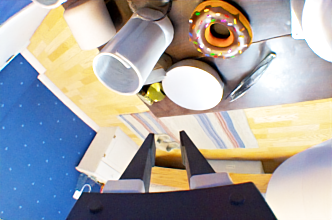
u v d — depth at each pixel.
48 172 1.620
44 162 1.607
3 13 0.451
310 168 0.099
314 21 0.164
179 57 0.376
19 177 1.383
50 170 1.641
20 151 1.438
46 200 1.539
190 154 0.123
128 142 2.069
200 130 1.477
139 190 0.085
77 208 0.066
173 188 1.643
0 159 1.276
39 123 1.629
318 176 0.090
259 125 1.199
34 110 1.603
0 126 1.322
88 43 0.317
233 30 0.255
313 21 0.165
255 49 0.301
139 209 0.065
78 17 0.280
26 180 1.430
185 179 1.611
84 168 1.771
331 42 0.137
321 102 0.863
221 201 0.065
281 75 0.317
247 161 1.603
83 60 1.320
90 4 0.277
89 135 2.067
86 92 1.664
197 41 0.288
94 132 2.125
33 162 1.520
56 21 1.098
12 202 1.273
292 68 0.296
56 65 1.502
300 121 1.029
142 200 0.071
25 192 1.395
